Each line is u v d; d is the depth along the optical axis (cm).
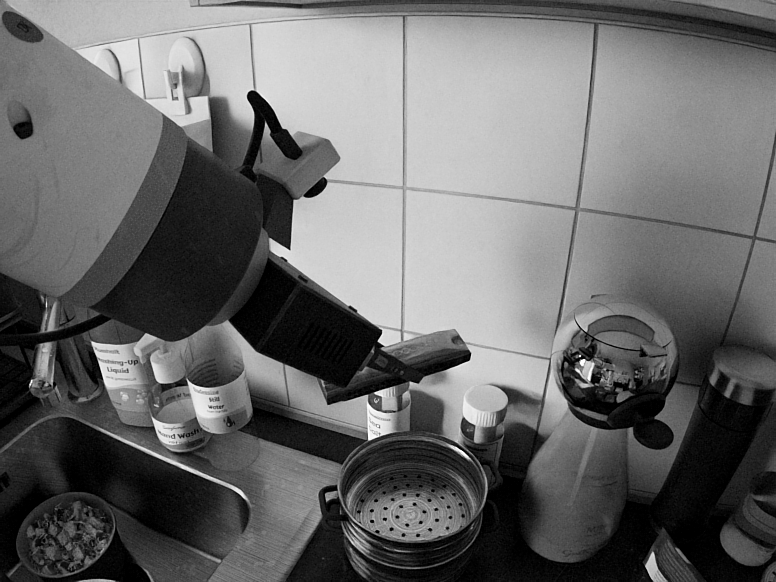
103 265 19.6
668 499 43.5
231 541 60.1
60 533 56.8
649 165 37.7
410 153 45.2
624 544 46.6
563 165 40.5
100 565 55.2
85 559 54.6
